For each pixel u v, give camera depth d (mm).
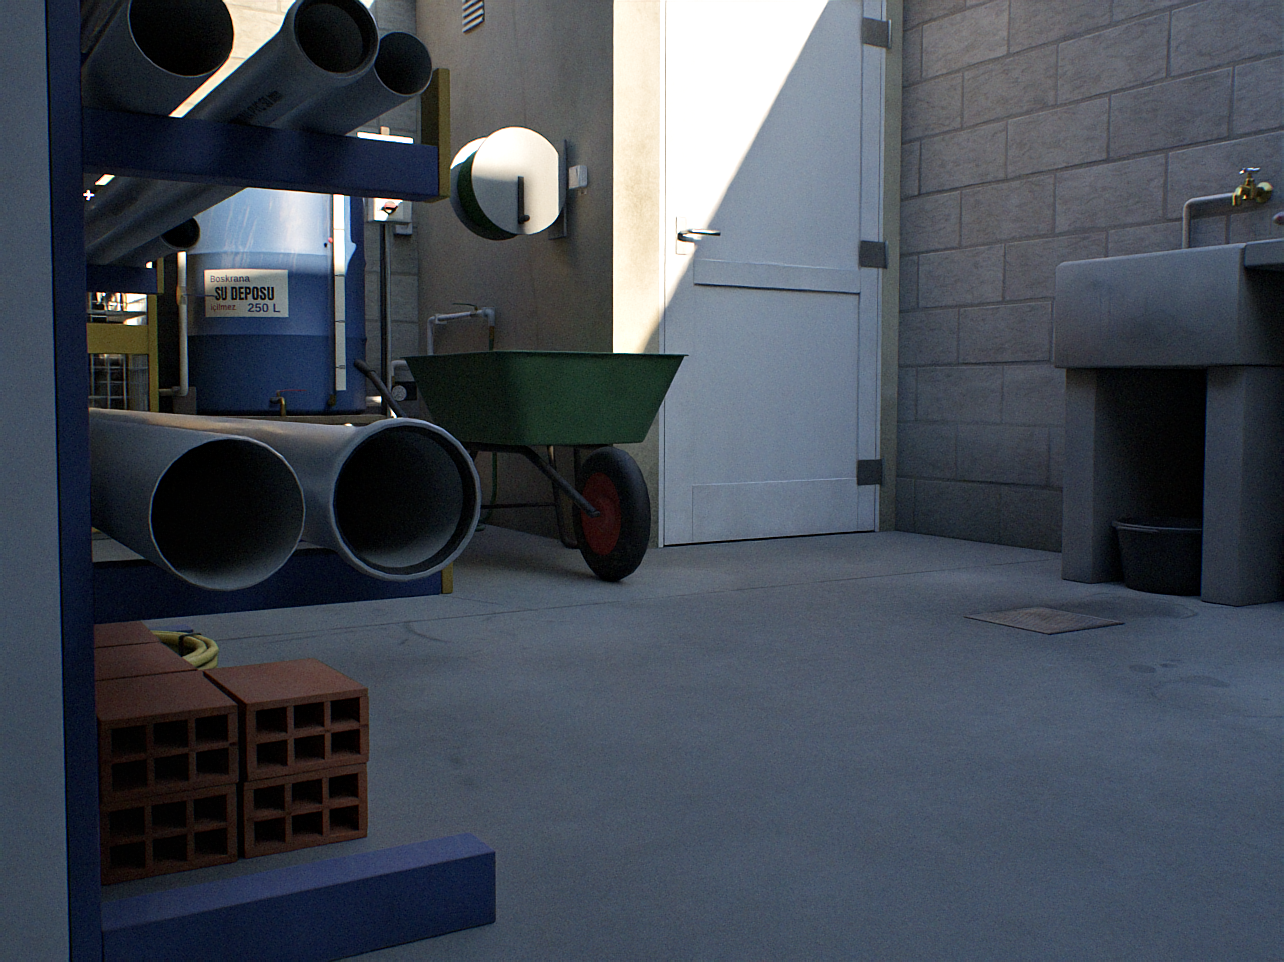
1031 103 4029
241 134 1036
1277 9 3322
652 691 2115
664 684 2166
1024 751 1764
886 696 2084
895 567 3641
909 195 4509
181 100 973
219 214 4301
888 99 4499
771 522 4326
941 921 1194
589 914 1208
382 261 4483
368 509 1194
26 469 398
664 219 4037
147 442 964
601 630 2659
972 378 4277
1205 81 3505
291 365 4345
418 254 5334
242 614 2841
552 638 2571
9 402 395
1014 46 4081
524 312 4489
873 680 2200
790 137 4297
